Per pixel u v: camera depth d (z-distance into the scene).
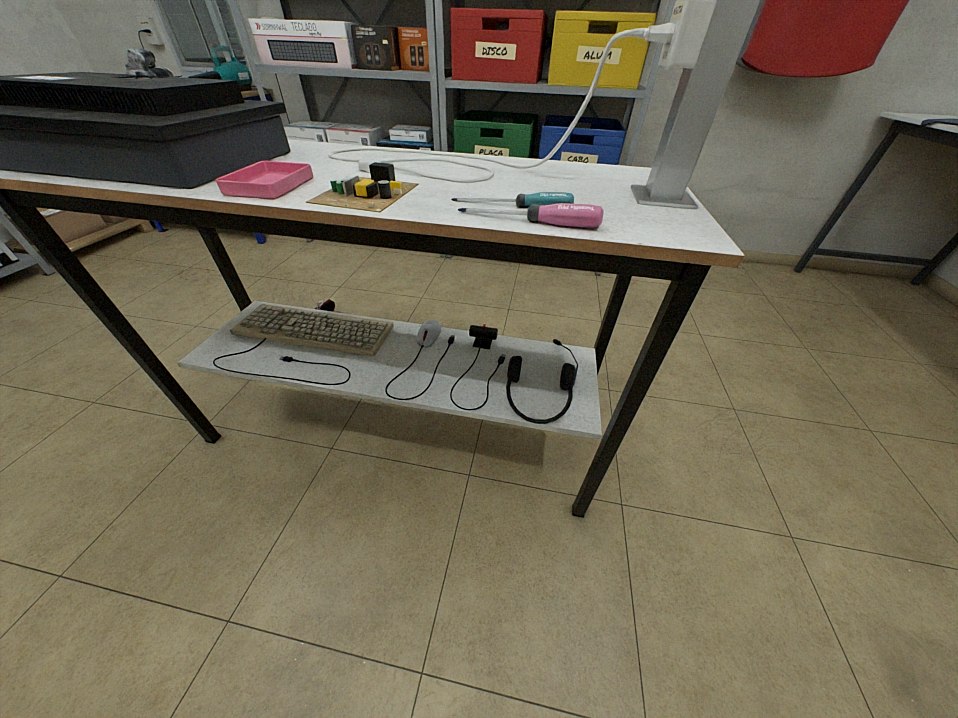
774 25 1.379
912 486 1.065
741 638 0.776
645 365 0.581
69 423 1.147
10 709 0.663
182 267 1.932
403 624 0.777
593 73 1.442
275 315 1.027
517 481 1.040
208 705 0.675
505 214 0.498
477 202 0.532
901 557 0.912
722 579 0.862
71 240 1.962
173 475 1.023
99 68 2.178
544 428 0.790
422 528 0.932
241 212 0.512
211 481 1.013
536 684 0.710
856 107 1.654
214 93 0.600
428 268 2.005
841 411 1.283
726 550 0.912
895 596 0.845
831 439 1.188
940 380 1.424
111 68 2.164
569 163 0.729
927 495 1.045
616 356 1.477
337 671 0.716
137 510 0.945
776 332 1.639
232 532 0.910
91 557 0.858
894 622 0.806
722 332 1.626
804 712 0.691
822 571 0.882
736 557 0.900
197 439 1.116
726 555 0.903
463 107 1.932
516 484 1.033
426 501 0.987
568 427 0.780
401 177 0.619
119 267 1.912
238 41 1.944
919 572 0.887
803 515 0.988
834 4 1.329
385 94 1.980
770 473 1.084
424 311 1.683
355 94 2.008
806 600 0.834
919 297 1.920
